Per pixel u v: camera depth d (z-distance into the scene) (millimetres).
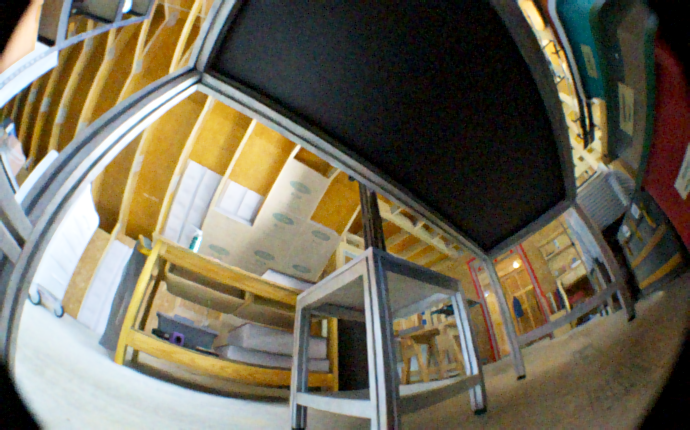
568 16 209
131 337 649
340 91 512
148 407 261
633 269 450
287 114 536
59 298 571
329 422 579
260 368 1014
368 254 507
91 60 1237
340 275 572
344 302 752
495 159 651
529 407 256
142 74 1750
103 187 1924
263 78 476
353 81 492
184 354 799
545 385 347
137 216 2263
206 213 2645
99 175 1778
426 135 602
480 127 568
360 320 816
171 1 1276
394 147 635
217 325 2288
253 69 455
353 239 3728
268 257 2942
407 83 491
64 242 638
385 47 426
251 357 1028
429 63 447
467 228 938
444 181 731
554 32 539
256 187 2818
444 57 431
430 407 670
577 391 170
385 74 477
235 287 1338
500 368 1435
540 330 659
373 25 388
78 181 153
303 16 370
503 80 448
